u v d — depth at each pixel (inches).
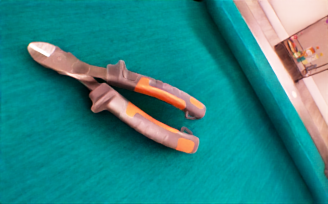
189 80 8.96
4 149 4.50
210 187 7.63
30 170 4.66
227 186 8.15
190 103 7.01
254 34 11.27
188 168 7.34
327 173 10.46
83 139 5.60
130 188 5.89
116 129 6.26
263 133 11.04
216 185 7.83
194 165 7.54
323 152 11.54
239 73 11.68
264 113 11.83
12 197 4.28
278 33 99.80
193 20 10.79
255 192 9.03
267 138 11.12
